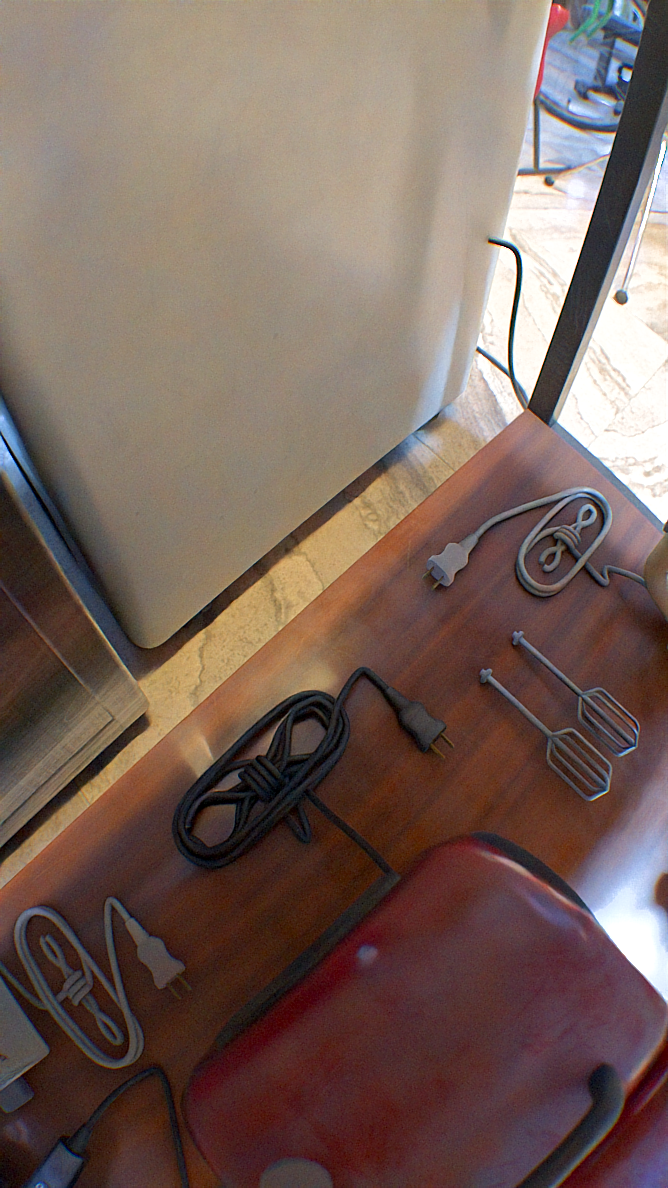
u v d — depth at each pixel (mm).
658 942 441
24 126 187
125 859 467
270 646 552
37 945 427
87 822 478
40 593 370
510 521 616
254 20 220
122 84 206
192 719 521
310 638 556
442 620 568
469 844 304
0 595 342
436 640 559
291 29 238
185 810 471
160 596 571
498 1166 189
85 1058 388
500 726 527
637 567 601
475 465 644
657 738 524
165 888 460
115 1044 392
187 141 262
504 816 494
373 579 583
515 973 235
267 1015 274
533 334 929
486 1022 224
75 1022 401
